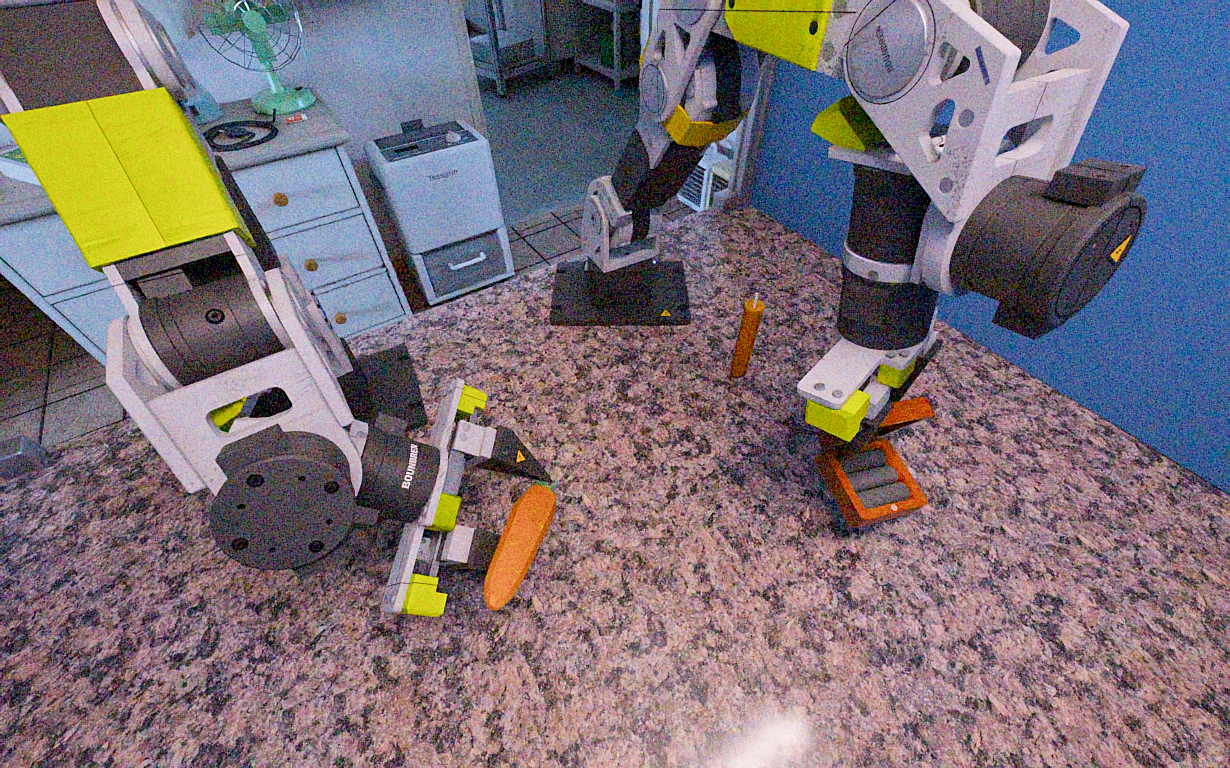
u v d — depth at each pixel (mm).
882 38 214
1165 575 417
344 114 1551
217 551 439
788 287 684
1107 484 475
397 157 1456
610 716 354
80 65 245
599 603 406
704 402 548
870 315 289
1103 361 507
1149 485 474
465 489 478
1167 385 472
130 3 249
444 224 1634
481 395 394
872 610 401
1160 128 409
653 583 417
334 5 1382
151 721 355
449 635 391
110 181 247
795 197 749
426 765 337
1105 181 190
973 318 599
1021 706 356
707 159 2085
